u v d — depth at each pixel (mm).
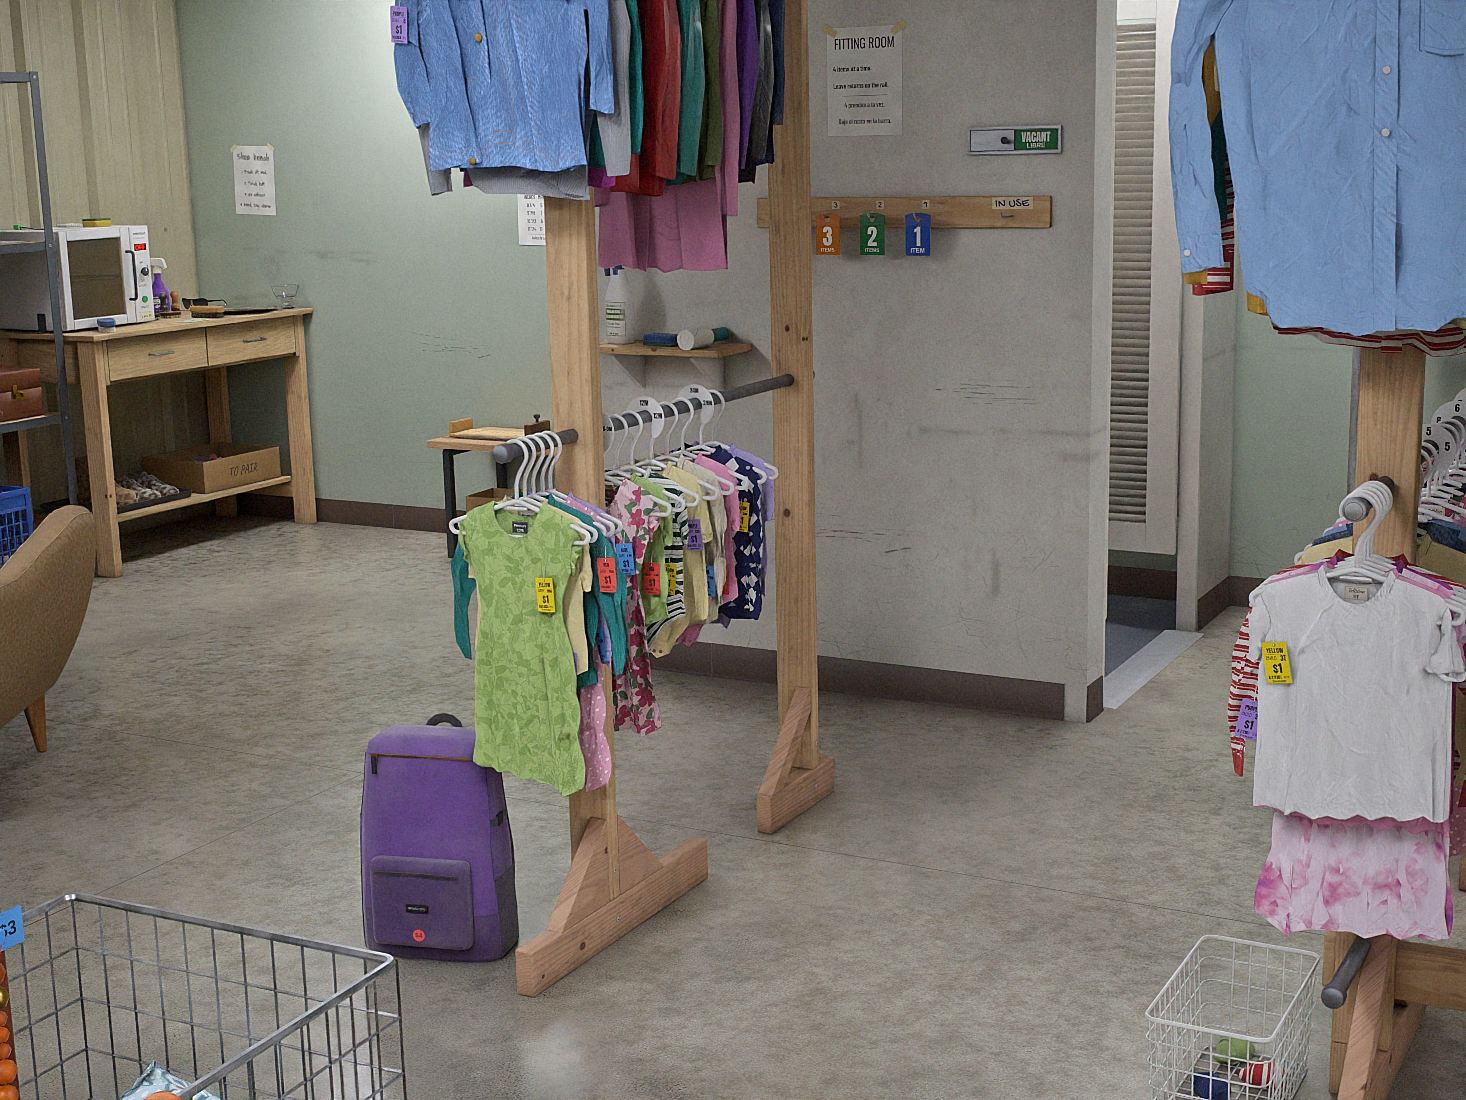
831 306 5302
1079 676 5160
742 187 5363
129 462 8052
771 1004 3537
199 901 4088
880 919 3910
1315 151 2711
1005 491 5161
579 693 3601
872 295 5238
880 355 5260
